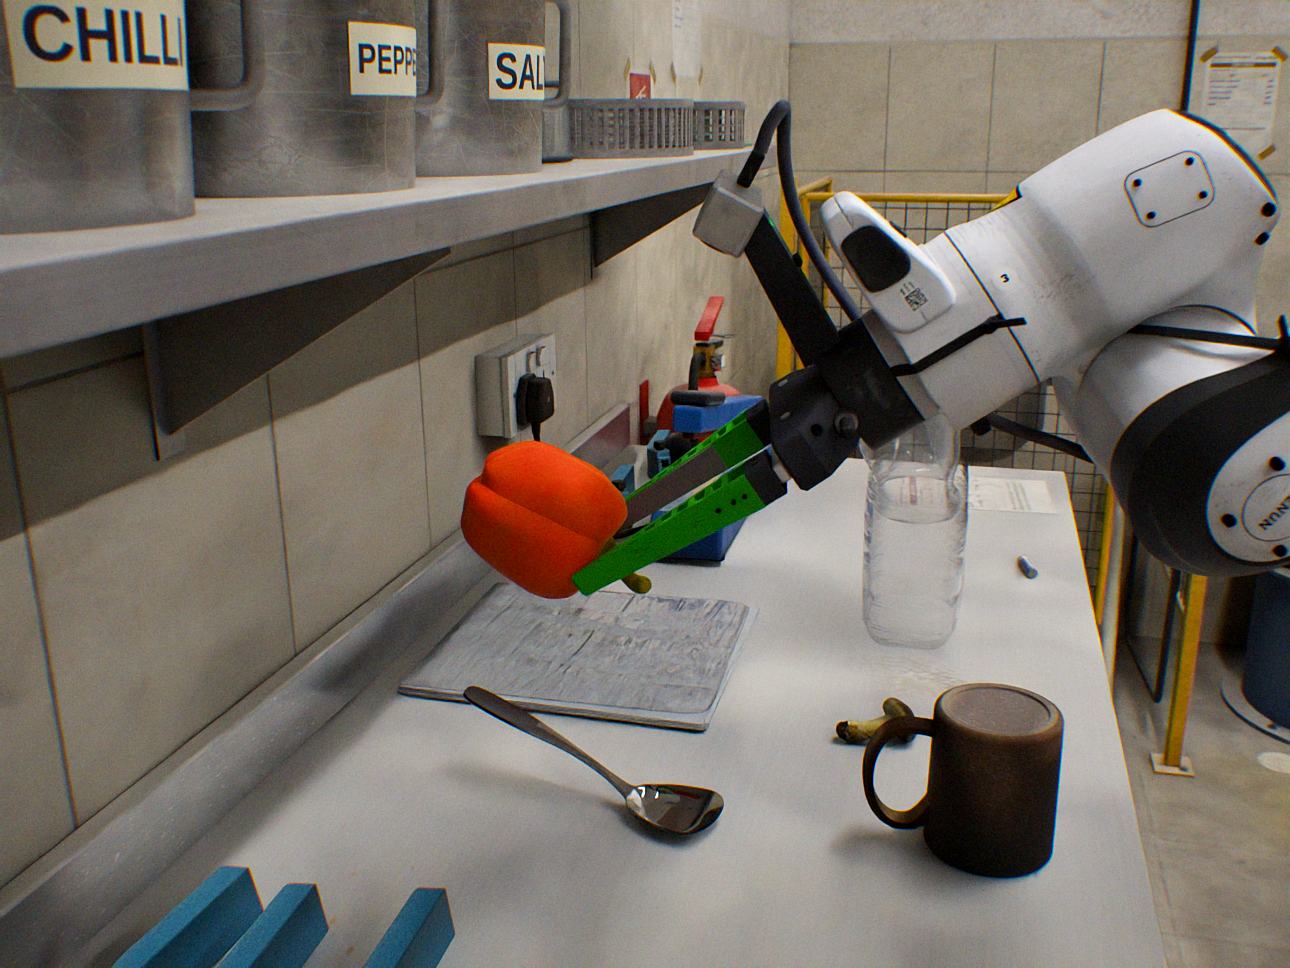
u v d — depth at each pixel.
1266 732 2.707
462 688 0.999
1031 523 1.410
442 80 0.709
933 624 1.134
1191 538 0.520
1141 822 2.381
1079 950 0.688
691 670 1.027
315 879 0.761
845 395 0.589
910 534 1.378
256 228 0.439
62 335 0.348
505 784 0.869
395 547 1.103
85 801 0.723
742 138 1.408
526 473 0.624
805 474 0.575
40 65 0.403
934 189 3.045
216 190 0.595
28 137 0.407
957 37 2.932
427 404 1.148
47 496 0.676
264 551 0.894
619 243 1.594
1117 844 0.788
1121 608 3.221
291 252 0.462
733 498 0.583
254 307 0.731
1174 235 0.537
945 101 2.980
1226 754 2.628
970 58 2.937
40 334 0.339
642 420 1.894
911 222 3.083
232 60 0.573
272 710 0.878
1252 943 2.026
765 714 0.967
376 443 1.054
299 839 0.803
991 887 0.746
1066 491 1.530
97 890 0.705
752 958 0.686
